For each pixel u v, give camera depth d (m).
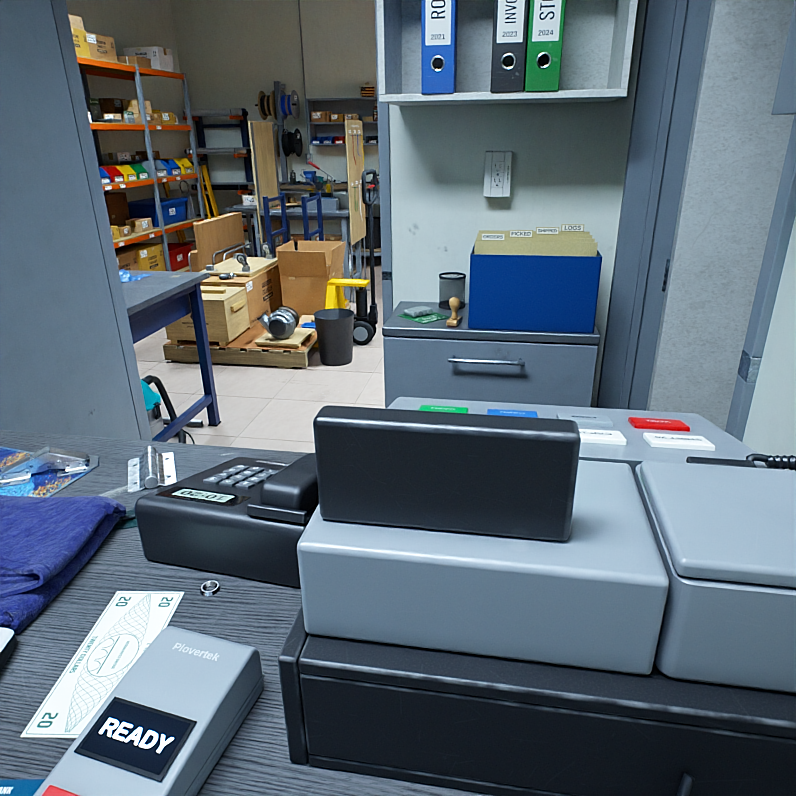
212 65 6.986
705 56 1.442
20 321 1.734
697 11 1.440
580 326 1.596
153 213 5.957
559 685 0.368
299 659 0.390
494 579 0.361
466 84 1.657
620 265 1.694
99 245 2.028
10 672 0.506
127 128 5.297
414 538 0.381
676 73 1.486
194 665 0.451
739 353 1.677
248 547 0.589
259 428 3.187
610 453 0.486
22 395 1.759
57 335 1.874
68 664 0.512
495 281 1.587
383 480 0.377
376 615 0.388
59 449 0.812
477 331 1.633
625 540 0.376
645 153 1.575
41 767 0.429
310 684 0.394
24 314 1.746
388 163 1.777
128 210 5.862
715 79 1.444
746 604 0.339
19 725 0.460
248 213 5.612
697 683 0.368
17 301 1.719
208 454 0.849
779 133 1.460
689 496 0.397
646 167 1.588
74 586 0.602
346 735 0.408
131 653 0.522
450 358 1.639
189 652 0.461
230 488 0.660
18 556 0.597
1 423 1.694
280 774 0.423
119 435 2.198
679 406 1.769
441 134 1.734
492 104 1.682
